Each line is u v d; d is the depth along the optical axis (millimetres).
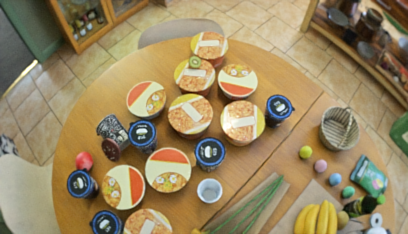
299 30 2107
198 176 881
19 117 1797
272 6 2232
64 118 1787
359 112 1808
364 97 1862
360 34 1832
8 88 1916
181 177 803
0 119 1794
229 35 2067
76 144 922
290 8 2232
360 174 843
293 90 1008
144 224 733
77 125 952
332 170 883
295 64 1963
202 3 2229
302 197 845
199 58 911
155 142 862
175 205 844
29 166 1067
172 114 866
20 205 896
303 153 865
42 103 1842
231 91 916
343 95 1863
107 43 2053
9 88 1912
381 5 1281
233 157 906
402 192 1552
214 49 969
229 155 908
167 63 1055
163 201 849
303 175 879
